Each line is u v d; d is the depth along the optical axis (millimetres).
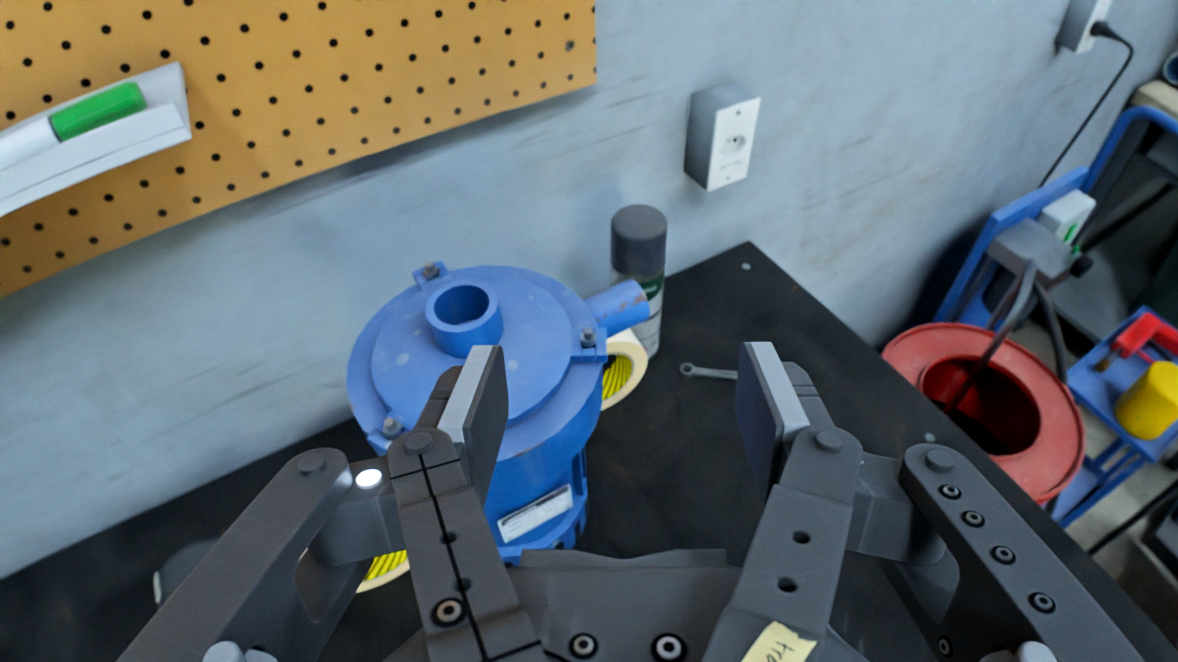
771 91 671
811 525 85
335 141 436
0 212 262
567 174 600
